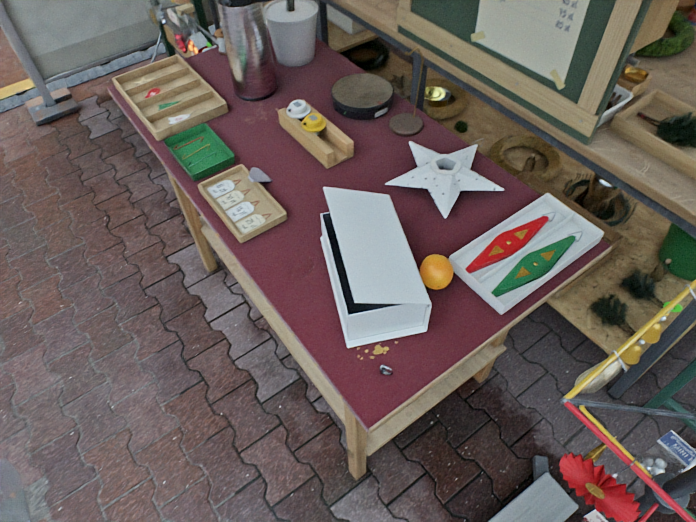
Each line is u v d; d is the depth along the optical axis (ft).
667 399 4.958
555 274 3.279
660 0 3.278
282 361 5.854
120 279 6.663
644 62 4.855
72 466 5.151
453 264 3.284
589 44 3.633
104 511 4.876
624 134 4.111
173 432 5.354
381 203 3.269
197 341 6.043
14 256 6.966
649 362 4.751
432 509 4.815
